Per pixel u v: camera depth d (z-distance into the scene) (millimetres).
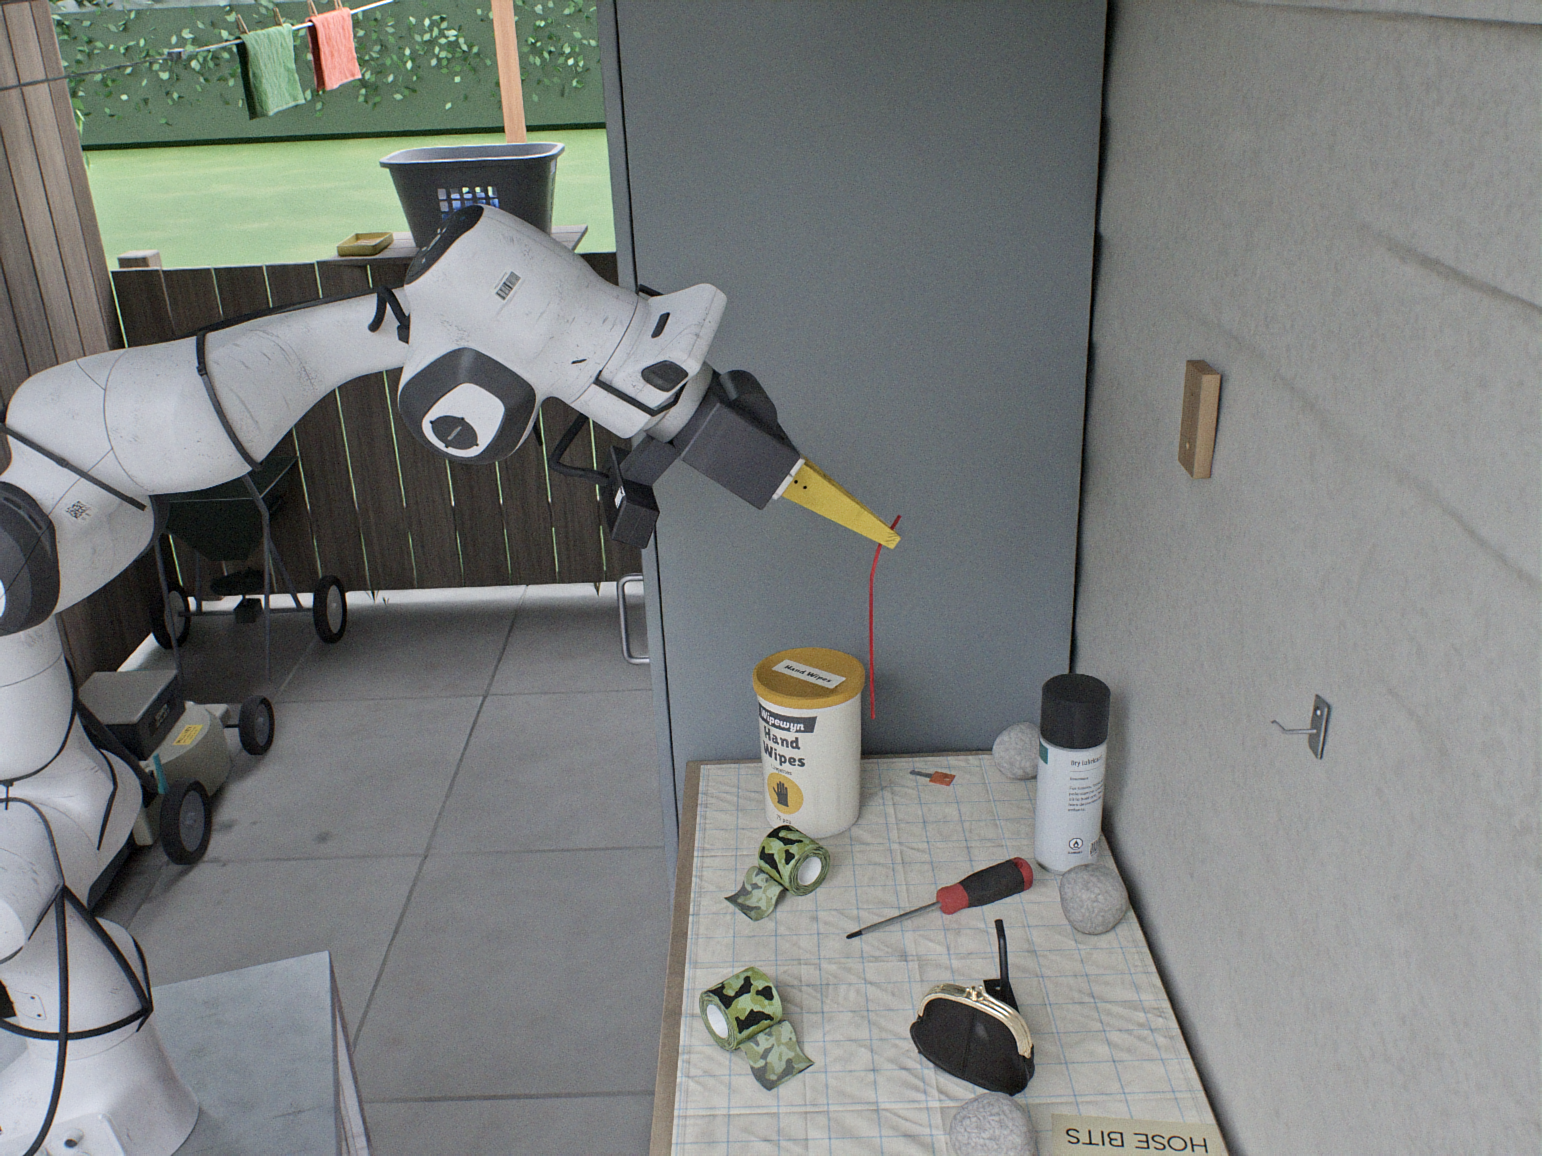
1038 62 1348
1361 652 829
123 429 972
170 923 2832
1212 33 1058
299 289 3863
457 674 3806
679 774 1680
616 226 1411
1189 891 1206
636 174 1388
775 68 1348
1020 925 1332
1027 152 1383
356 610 4216
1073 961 1281
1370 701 814
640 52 1341
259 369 1003
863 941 1319
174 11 15930
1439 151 698
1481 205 655
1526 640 638
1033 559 1567
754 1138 1100
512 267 868
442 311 882
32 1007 1228
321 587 3914
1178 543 1184
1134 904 1398
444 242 866
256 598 3994
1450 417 696
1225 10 1031
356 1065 2442
